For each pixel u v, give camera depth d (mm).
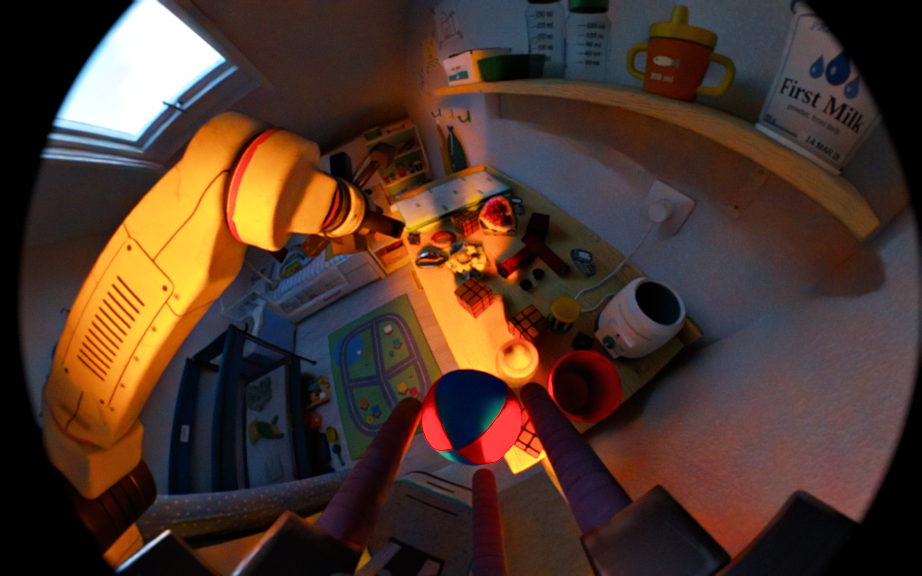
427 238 626
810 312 81
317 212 139
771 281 149
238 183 68
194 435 595
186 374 698
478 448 93
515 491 820
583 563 532
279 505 396
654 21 102
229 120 57
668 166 232
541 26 170
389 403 1179
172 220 56
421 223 613
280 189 83
